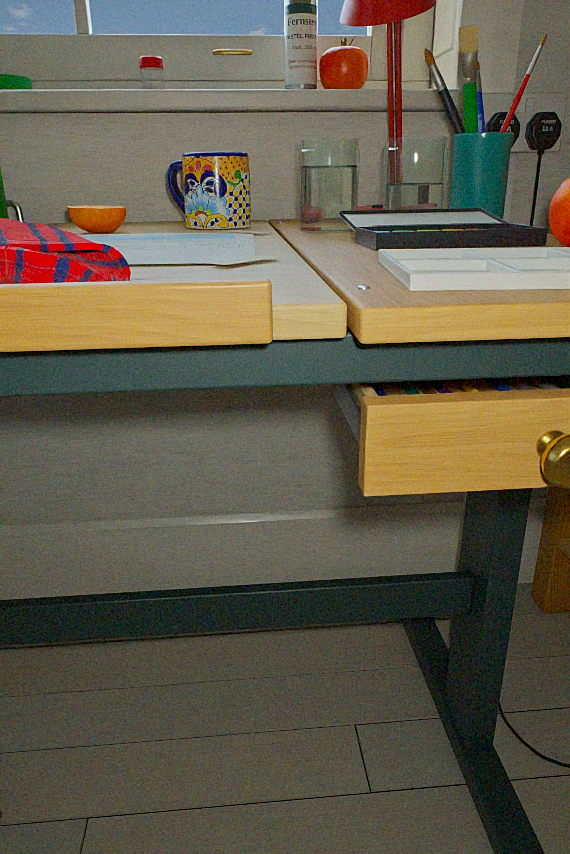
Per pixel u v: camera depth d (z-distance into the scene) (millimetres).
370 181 1044
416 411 365
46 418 1146
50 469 1184
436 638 1123
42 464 1178
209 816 868
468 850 820
